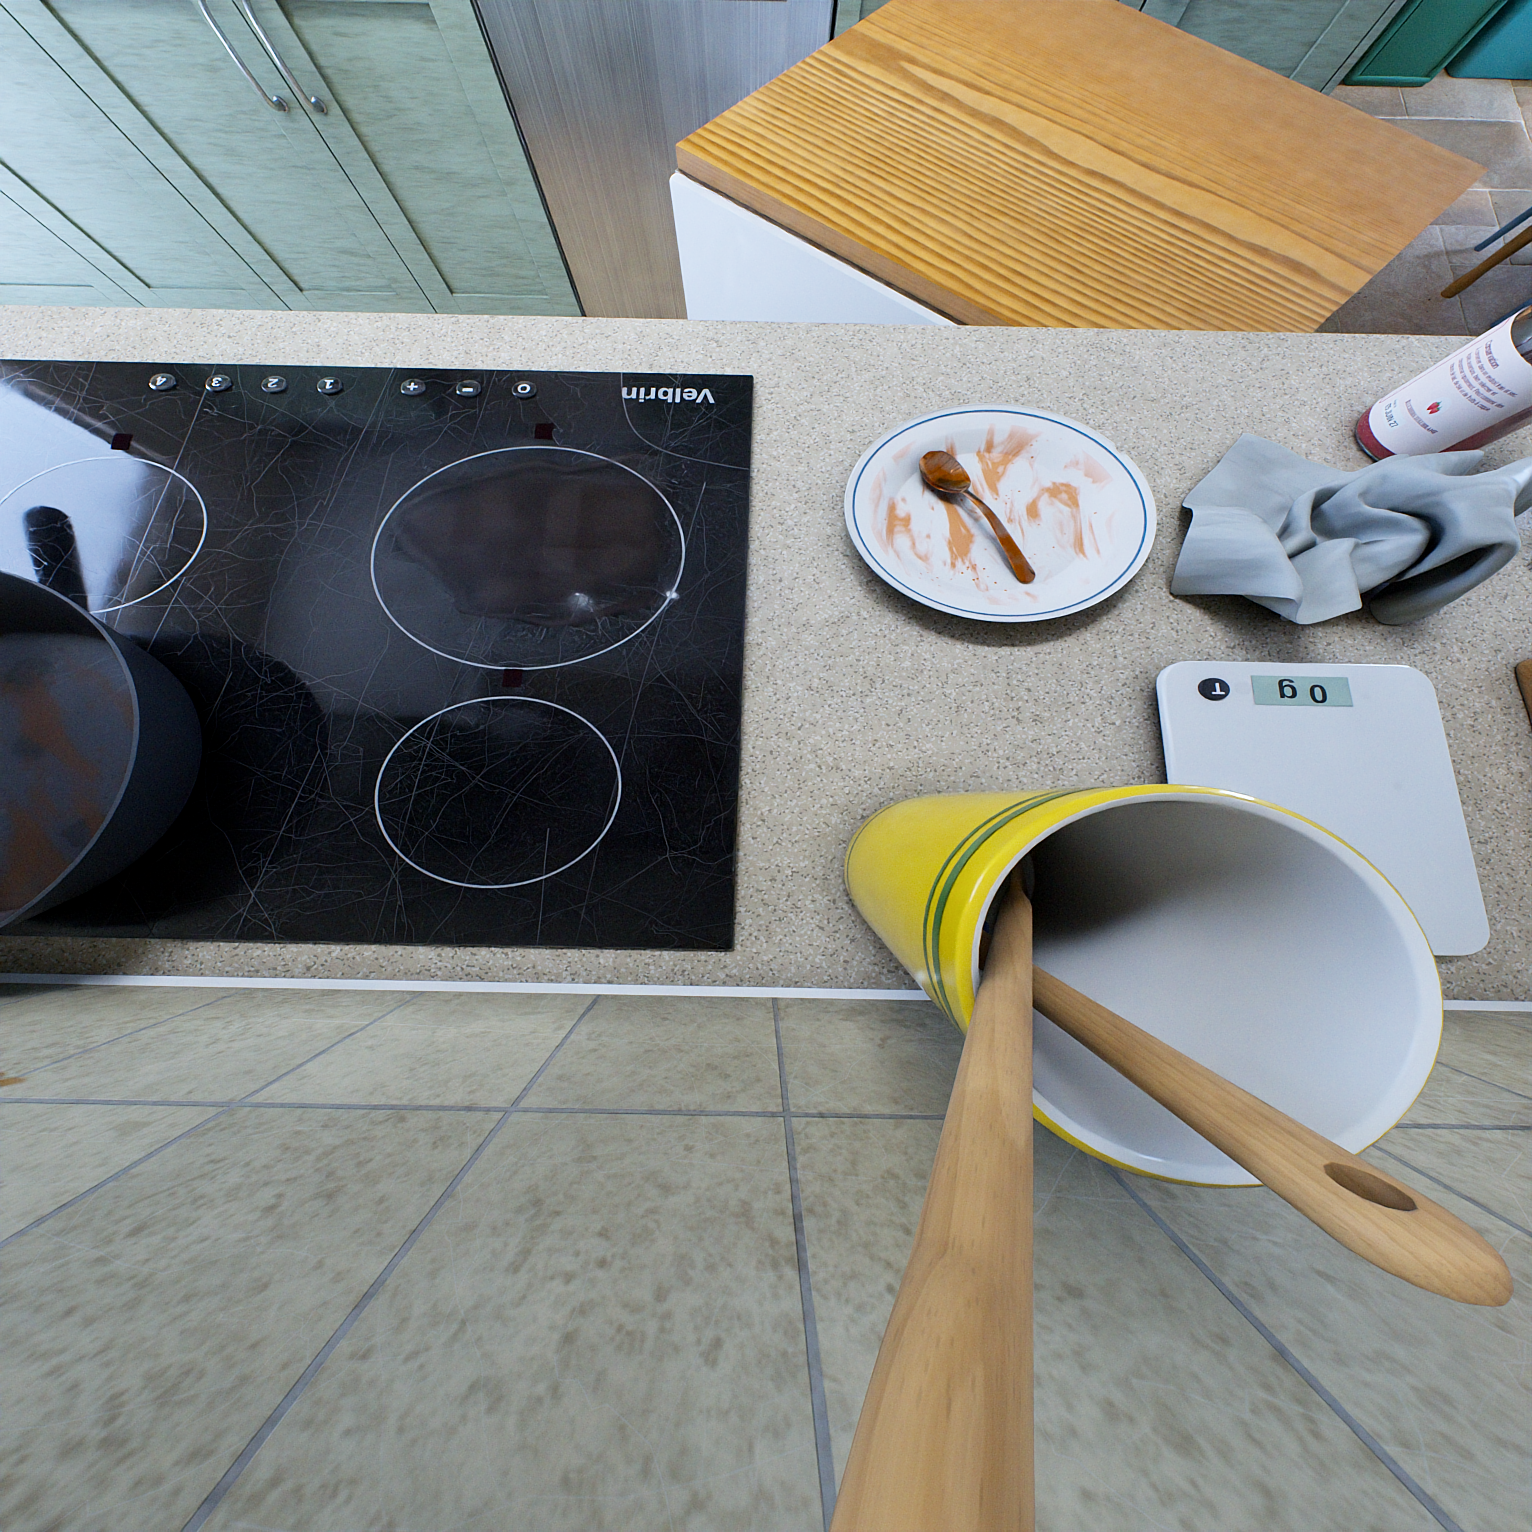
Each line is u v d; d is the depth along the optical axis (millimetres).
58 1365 88
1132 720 290
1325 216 521
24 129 897
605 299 1184
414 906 263
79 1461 76
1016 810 137
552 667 288
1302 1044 129
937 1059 198
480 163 933
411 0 738
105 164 946
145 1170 133
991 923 262
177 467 310
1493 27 1530
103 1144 143
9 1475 74
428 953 264
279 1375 88
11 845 263
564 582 298
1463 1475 77
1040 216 519
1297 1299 105
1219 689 272
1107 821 186
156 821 252
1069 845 230
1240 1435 82
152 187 976
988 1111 66
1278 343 340
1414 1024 114
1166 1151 112
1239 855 147
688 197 561
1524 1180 140
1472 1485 76
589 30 767
